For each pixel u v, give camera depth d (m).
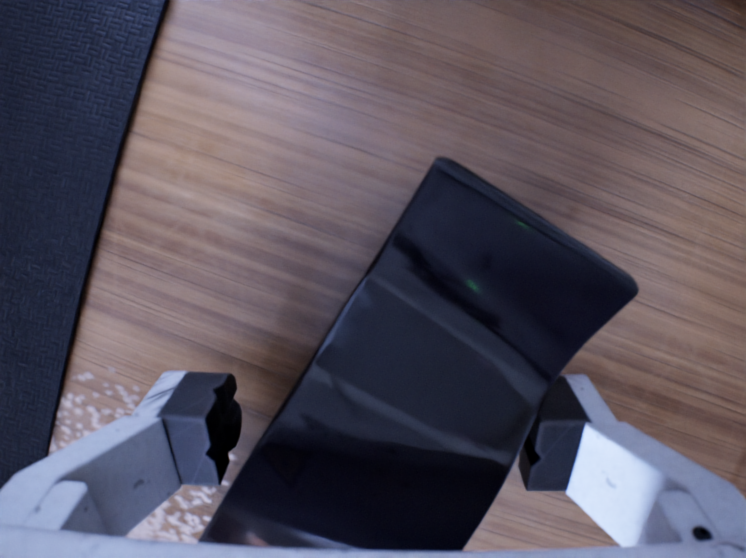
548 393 0.086
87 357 0.115
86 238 0.112
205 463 0.085
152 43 0.110
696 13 0.107
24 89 0.111
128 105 0.110
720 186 0.109
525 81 0.109
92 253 0.113
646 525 0.063
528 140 0.110
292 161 0.112
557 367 0.079
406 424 0.075
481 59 0.110
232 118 0.112
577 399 0.084
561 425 0.079
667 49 0.108
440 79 0.110
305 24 0.111
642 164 0.109
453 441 0.075
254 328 0.113
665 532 0.058
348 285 0.112
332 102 0.111
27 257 0.112
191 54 0.112
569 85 0.109
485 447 0.075
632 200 0.110
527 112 0.110
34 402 0.113
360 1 0.110
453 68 0.110
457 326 0.079
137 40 0.110
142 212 0.113
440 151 0.111
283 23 0.111
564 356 0.078
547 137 0.110
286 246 0.112
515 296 0.077
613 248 0.110
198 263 0.113
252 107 0.112
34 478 0.064
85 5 0.110
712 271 0.109
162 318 0.114
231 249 0.113
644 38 0.108
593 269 0.070
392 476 0.074
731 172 0.109
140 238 0.113
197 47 0.112
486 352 0.079
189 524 0.115
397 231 0.078
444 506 0.073
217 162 0.112
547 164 0.110
